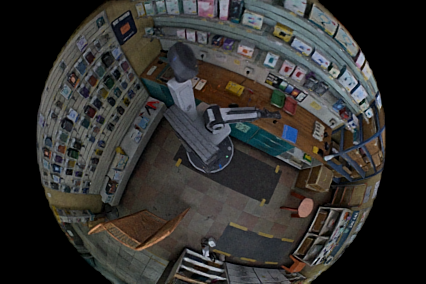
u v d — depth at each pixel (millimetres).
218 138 1189
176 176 2142
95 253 1467
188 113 1044
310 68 1037
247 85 1667
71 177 1037
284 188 2084
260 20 720
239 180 2128
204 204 2034
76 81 747
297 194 1853
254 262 1713
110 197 1665
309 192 2045
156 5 810
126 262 1593
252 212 1994
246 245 1829
